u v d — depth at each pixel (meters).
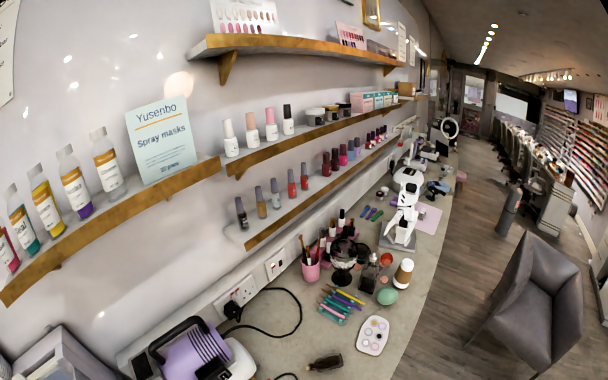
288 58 0.552
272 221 0.566
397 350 0.506
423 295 0.647
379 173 1.254
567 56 0.713
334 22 0.644
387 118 1.277
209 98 0.422
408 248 0.832
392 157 1.354
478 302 1.372
